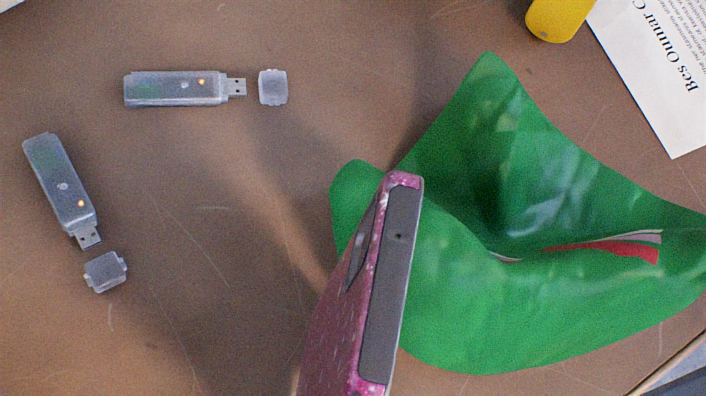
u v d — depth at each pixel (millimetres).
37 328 409
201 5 478
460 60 493
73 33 461
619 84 505
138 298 421
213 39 473
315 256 442
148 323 418
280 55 476
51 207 429
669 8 528
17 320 409
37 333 408
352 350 271
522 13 510
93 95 451
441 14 501
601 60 508
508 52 500
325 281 439
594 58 508
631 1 525
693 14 529
